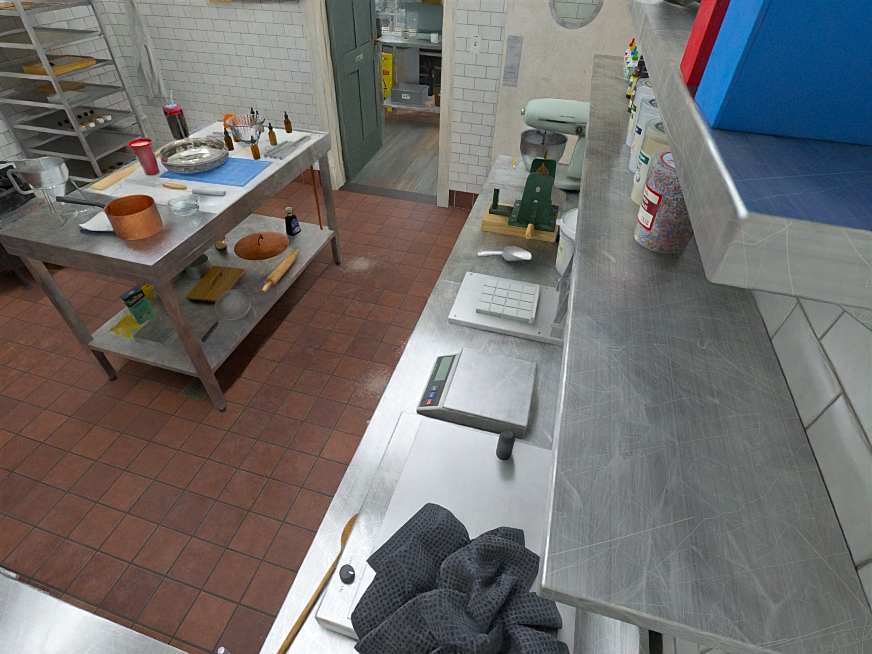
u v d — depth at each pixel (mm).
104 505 1854
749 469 455
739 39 183
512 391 1101
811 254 141
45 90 3052
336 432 2151
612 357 569
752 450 472
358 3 3655
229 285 2472
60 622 779
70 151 3171
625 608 360
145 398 2269
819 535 406
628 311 637
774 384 541
